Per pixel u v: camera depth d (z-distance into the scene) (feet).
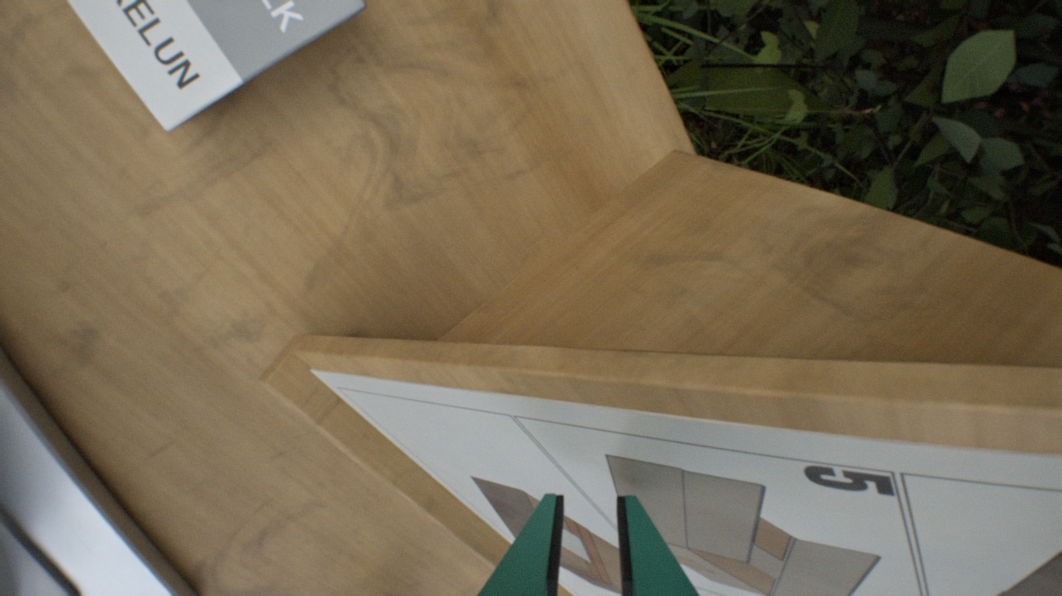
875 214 0.554
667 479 0.445
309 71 0.623
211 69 0.498
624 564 0.393
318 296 0.720
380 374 0.577
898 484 0.310
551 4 0.701
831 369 0.296
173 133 0.590
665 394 0.354
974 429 0.252
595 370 0.385
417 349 0.521
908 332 0.448
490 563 0.889
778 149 4.153
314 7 0.513
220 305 0.676
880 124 2.656
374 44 0.640
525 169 0.768
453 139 0.715
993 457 0.257
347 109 0.654
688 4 2.527
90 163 0.566
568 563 0.842
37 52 0.509
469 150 0.728
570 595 1.029
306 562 0.859
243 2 0.488
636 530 0.424
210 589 0.809
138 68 0.473
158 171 0.597
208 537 0.778
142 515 0.727
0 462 0.586
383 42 0.642
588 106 0.770
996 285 0.433
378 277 0.742
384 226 0.721
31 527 0.625
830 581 0.458
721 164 0.753
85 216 0.582
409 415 0.632
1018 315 0.406
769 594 0.549
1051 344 0.378
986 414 0.242
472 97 0.705
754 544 0.467
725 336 0.545
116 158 0.576
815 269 0.545
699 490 0.434
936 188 2.332
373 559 0.908
